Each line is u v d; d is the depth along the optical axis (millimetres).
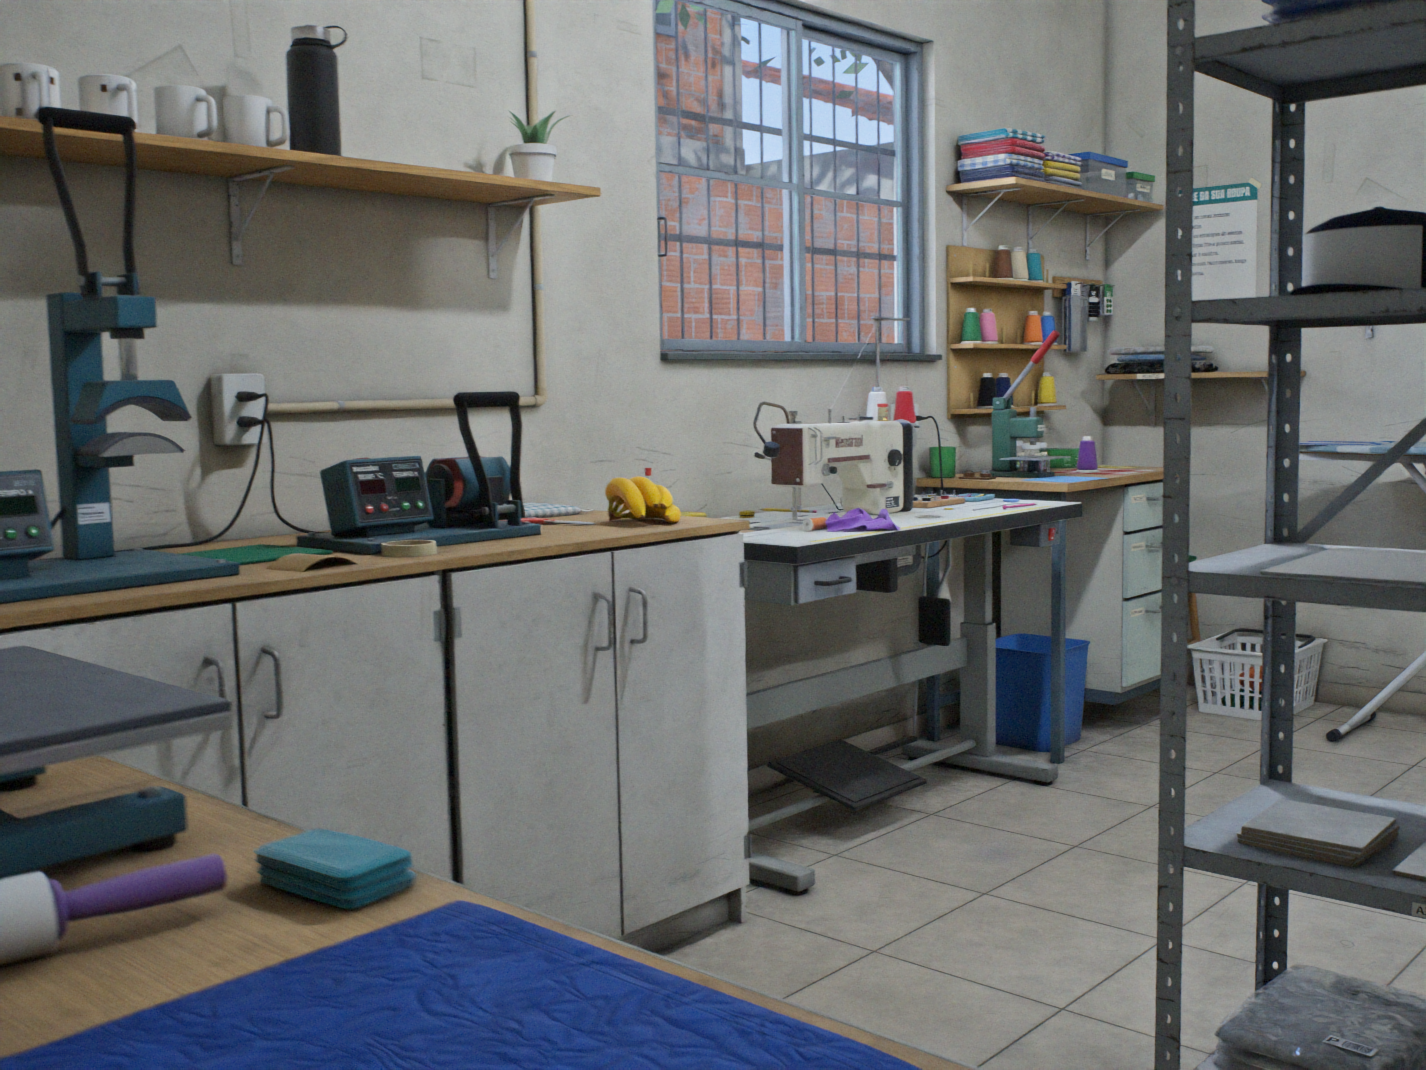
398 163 2570
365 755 2161
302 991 808
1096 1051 2290
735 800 2810
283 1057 727
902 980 2581
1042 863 3192
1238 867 1785
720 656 2754
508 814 2377
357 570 2136
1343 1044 1799
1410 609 1621
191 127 2341
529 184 2799
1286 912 2130
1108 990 2519
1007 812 3576
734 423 3650
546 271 3156
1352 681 4634
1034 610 4452
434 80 2907
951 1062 719
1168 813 1841
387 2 2813
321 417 2753
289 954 874
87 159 2349
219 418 2568
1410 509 4468
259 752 2027
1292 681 2095
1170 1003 1861
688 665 2688
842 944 2753
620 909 2587
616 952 869
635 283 3362
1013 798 3695
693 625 2692
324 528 2771
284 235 2673
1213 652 4538
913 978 2589
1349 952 2658
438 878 1009
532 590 2391
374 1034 752
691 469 3539
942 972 2612
